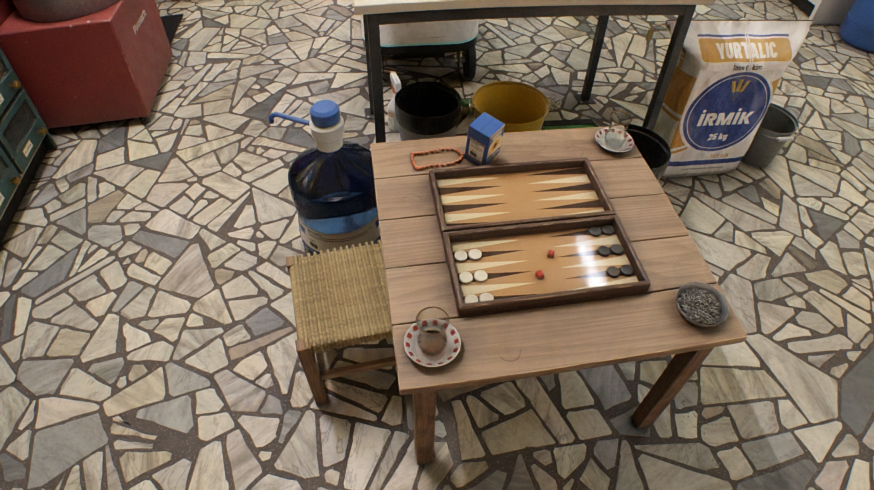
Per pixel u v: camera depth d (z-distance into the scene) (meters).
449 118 1.845
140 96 2.185
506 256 1.150
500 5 1.433
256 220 1.912
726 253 1.832
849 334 1.608
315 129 1.403
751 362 1.546
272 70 2.580
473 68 2.409
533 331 1.036
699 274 1.130
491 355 1.001
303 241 1.675
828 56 2.825
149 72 2.290
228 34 2.838
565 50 2.735
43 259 1.779
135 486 1.289
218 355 1.551
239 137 2.227
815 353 1.564
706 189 2.052
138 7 2.197
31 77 2.025
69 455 1.333
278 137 2.225
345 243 1.606
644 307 1.073
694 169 2.060
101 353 1.542
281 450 1.370
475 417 1.441
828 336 1.605
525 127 1.904
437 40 2.269
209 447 1.367
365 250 1.437
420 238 1.189
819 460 1.342
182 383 1.487
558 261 1.143
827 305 1.684
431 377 0.970
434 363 0.975
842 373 1.516
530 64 2.630
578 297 1.071
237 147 2.183
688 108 1.829
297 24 2.901
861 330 1.617
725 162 2.053
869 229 1.921
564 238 1.186
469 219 1.220
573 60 2.668
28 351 1.536
